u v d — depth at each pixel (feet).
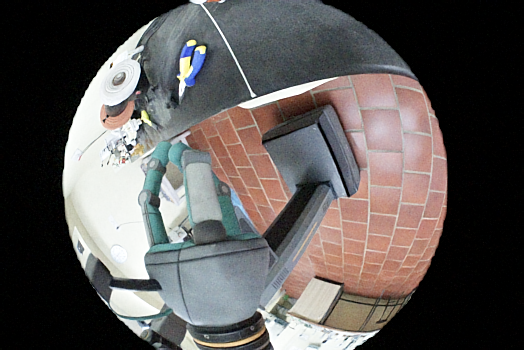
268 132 3.533
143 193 0.436
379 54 0.284
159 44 0.809
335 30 0.326
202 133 6.210
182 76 0.842
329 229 5.111
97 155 4.684
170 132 1.563
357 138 2.921
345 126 2.947
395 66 0.265
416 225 2.703
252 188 6.405
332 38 0.363
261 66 0.616
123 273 5.665
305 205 2.859
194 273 0.248
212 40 0.625
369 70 0.374
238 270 0.271
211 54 0.697
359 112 2.573
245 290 0.270
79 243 3.102
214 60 0.718
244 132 4.845
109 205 5.532
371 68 0.359
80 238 3.131
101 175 5.176
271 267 2.028
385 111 2.170
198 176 0.330
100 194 5.157
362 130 2.751
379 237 3.865
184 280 0.247
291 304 15.175
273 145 3.337
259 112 4.069
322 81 0.878
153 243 0.374
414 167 2.240
